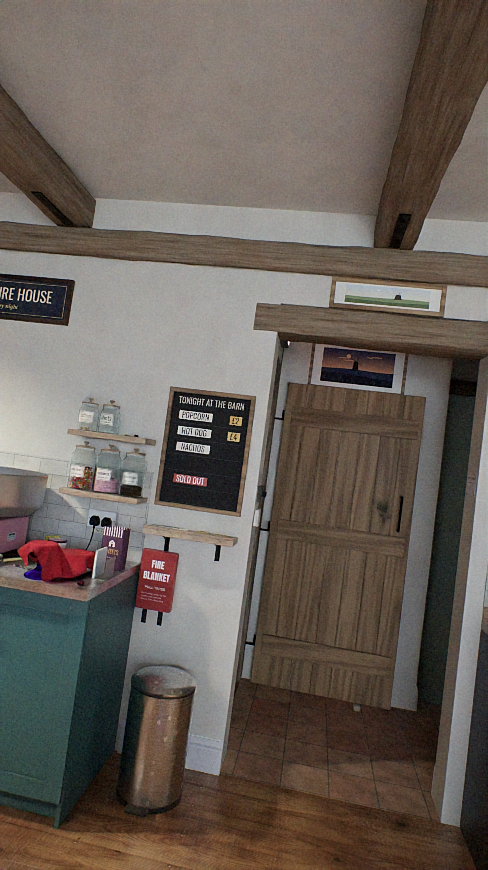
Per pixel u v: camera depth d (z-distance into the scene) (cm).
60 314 291.5
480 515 255.0
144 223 289.4
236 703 341.2
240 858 209.4
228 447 273.1
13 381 293.7
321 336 272.5
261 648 372.1
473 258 257.5
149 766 228.4
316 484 376.1
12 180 247.2
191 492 274.2
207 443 274.8
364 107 193.3
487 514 254.5
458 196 244.1
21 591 219.3
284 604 373.7
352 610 366.2
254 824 230.0
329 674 365.6
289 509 377.8
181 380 280.3
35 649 217.5
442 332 262.1
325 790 261.2
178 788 235.6
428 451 375.7
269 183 254.7
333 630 367.2
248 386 275.1
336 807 249.1
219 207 284.1
